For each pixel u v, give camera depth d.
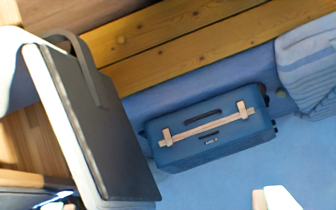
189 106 2.577
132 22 2.532
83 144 1.393
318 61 2.380
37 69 1.407
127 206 1.553
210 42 2.464
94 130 1.477
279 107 3.316
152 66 2.506
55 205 0.103
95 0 2.380
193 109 2.573
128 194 1.506
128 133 1.721
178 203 3.780
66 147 1.386
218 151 2.670
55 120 1.394
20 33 1.436
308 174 3.636
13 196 1.571
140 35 2.524
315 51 2.348
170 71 2.491
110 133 1.577
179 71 2.484
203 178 3.755
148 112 2.544
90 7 2.424
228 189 3.724
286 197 0.100
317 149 3.631
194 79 2.502
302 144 3.648
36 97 1.810
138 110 2.543
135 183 1.591
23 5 2.233
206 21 2.473
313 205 3.625
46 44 1.429
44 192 1.724
